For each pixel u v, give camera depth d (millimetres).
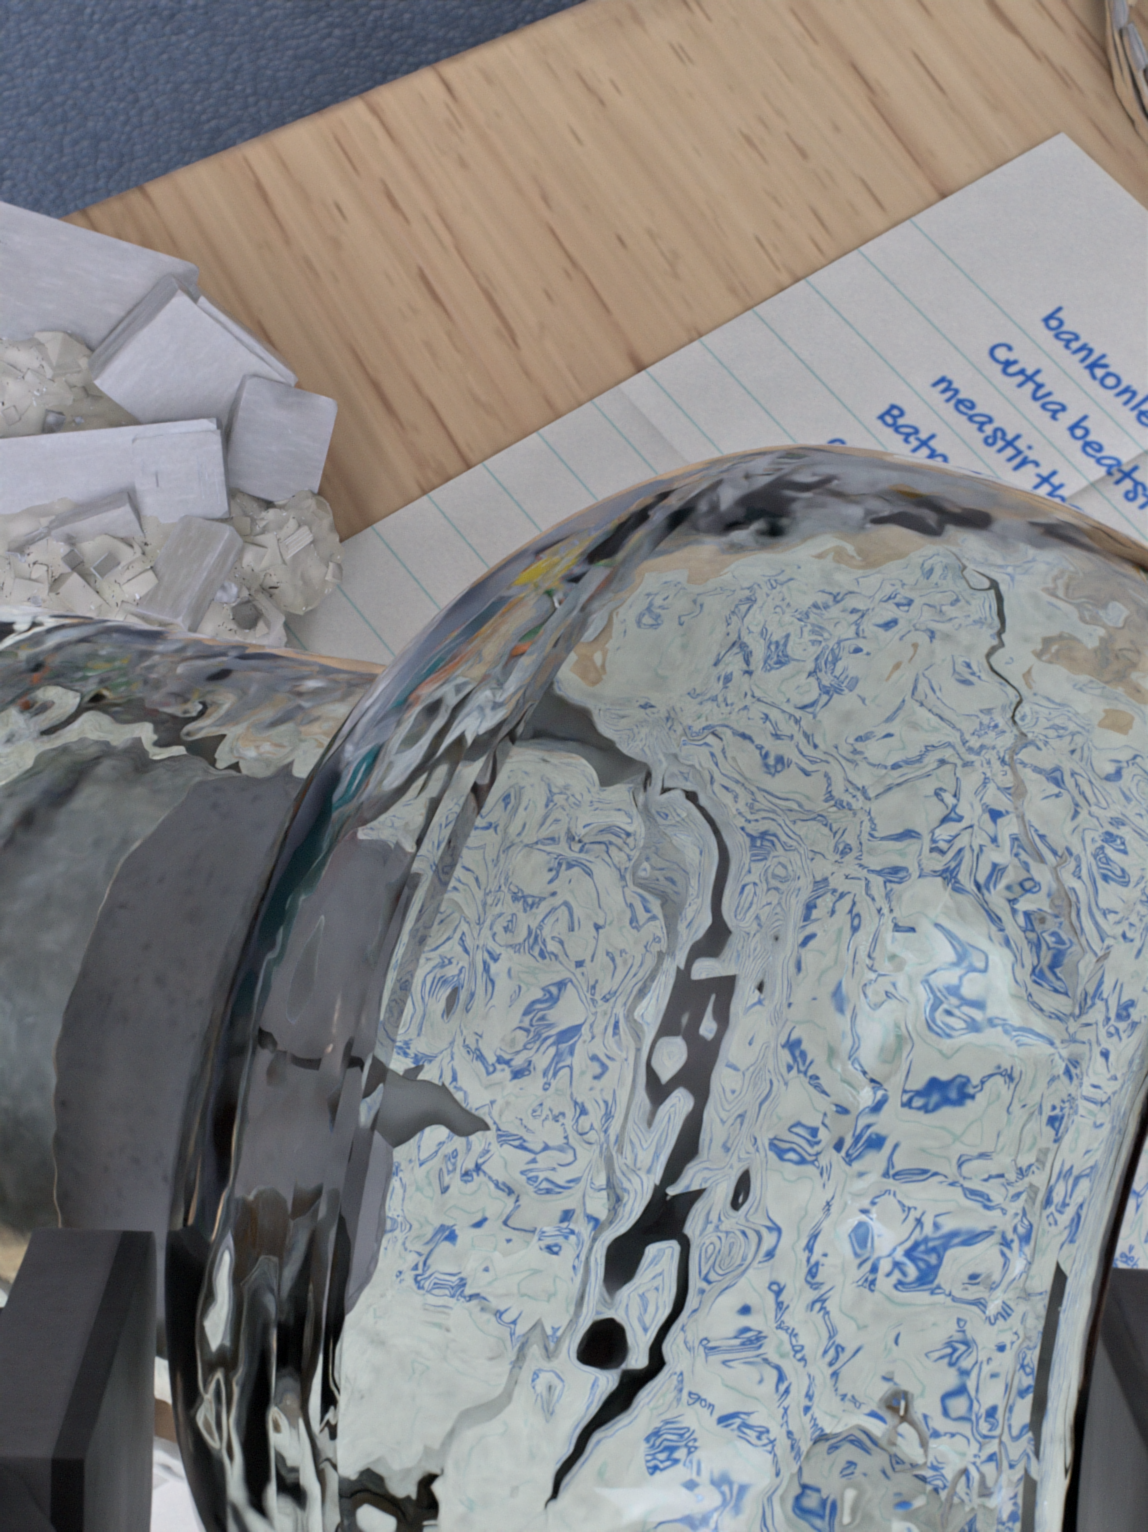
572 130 441
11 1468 186
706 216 431
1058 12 442
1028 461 405
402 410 420
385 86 449
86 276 402
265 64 1383
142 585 383
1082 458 404
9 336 399
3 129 1382
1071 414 408
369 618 404
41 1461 185
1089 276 418
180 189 443
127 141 1370
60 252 402
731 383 416
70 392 396
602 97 443
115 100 1383
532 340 424
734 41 445
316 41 1387
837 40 443
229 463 392
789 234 428
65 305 401
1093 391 409
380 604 405
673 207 432
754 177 433
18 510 387
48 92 1389
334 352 426
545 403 418
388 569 407
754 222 429
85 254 402
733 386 416
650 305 424
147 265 405
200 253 437
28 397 394
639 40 447
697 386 416
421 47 1379
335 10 1395
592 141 439
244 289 433
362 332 427
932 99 436
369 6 1394
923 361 414
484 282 429
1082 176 426
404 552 408
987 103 435
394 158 442
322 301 431
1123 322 414
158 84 1385
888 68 440
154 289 397
